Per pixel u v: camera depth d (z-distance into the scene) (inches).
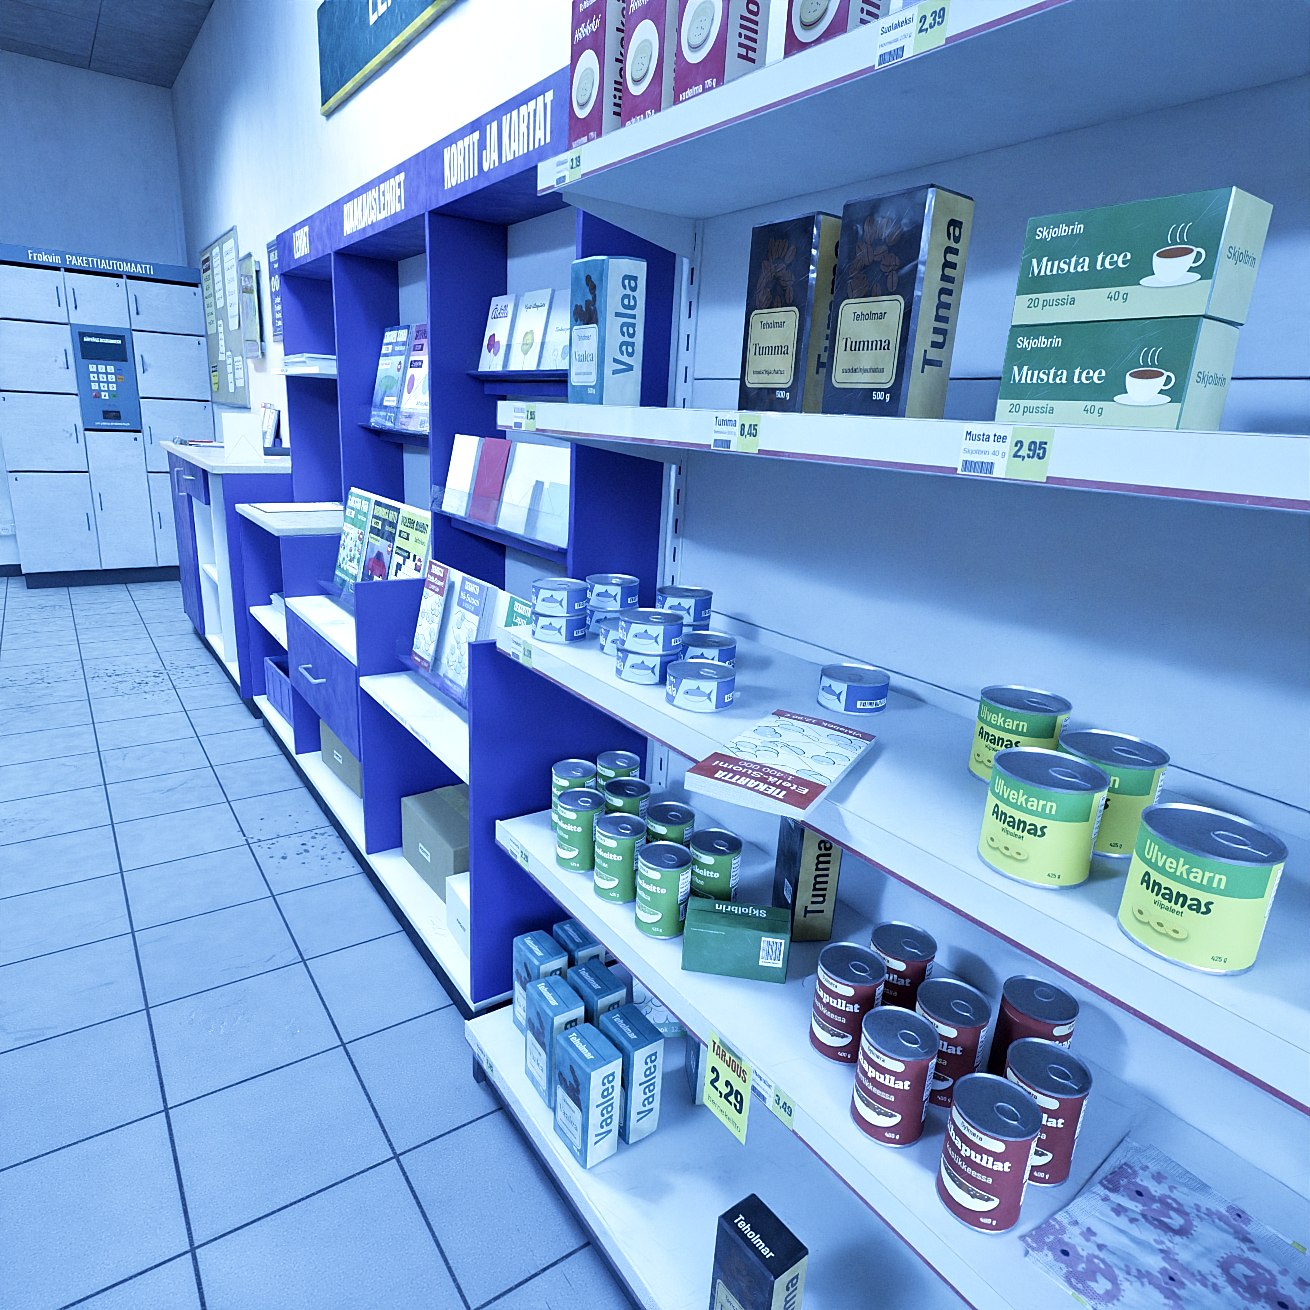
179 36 171.59
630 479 57.75
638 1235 44.31
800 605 49.01
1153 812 23.70
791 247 30.34
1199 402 21.17
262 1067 61.14
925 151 36.86
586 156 42.26
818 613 47.92
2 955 71.49
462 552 78.83
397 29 87.30
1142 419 21.63
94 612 180.46
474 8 74.77
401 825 82.69
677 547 57.74
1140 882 22.88
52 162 193.21
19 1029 63.45
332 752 97.90
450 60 79.82
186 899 80.77
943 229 25.95
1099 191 32.96
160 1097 58.07
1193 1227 29.68
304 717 102.53
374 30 92.39
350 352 94.66
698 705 39.20
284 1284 46.32
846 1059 36.29
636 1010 50.74
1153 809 23.85
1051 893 25.37
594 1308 45.97
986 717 32.83
